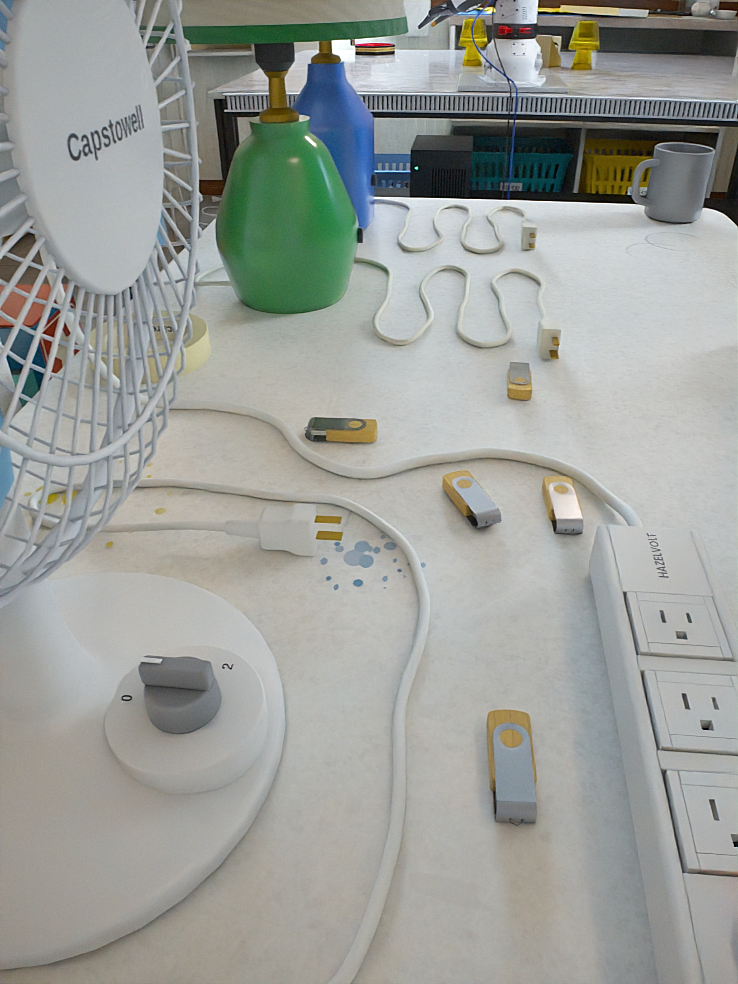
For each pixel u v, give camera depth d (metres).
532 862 0.296
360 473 0.515
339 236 0.728
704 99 1.820
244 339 0.715
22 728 0.303
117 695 0.322
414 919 0.279
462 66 2.408
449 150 2.459
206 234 1.001
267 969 0.264
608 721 0.352
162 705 0.299
